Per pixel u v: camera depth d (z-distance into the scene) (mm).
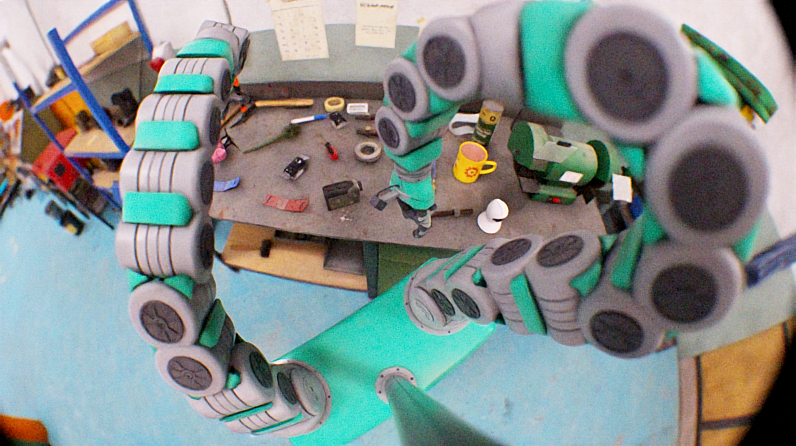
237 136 907
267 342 1208
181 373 192
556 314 198
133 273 181
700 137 51
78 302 1116
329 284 1260
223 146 784
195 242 215
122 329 1096
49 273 1185
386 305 561
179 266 205
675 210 73
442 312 429
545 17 102
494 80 157
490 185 753
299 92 1026
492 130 728
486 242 637
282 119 959
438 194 733
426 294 446
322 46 870
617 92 85
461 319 379
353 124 927
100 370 855
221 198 726
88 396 686
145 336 180
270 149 854
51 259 1283
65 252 1369
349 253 1352
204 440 788
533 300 228
